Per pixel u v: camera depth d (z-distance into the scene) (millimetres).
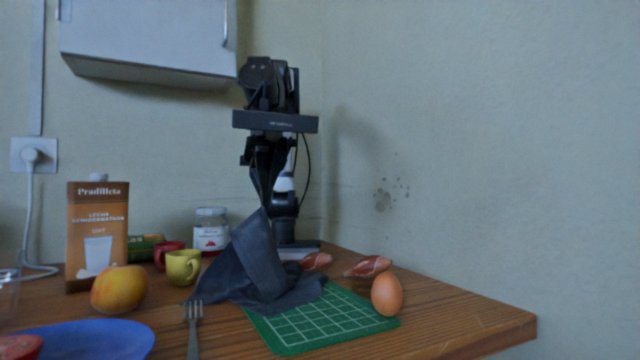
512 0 521
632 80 387
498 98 540
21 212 758
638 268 380
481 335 407
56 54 797
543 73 477
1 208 742
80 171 810
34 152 744
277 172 542
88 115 822
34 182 770
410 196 725
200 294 542
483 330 410
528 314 458
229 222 970
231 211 974
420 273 694
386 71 809
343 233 984
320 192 1111
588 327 423
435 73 665
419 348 365
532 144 490
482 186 565
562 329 450
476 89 578
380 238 821
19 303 508
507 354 520
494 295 541
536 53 487
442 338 389
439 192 651
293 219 893
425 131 687
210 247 810
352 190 942
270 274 505
